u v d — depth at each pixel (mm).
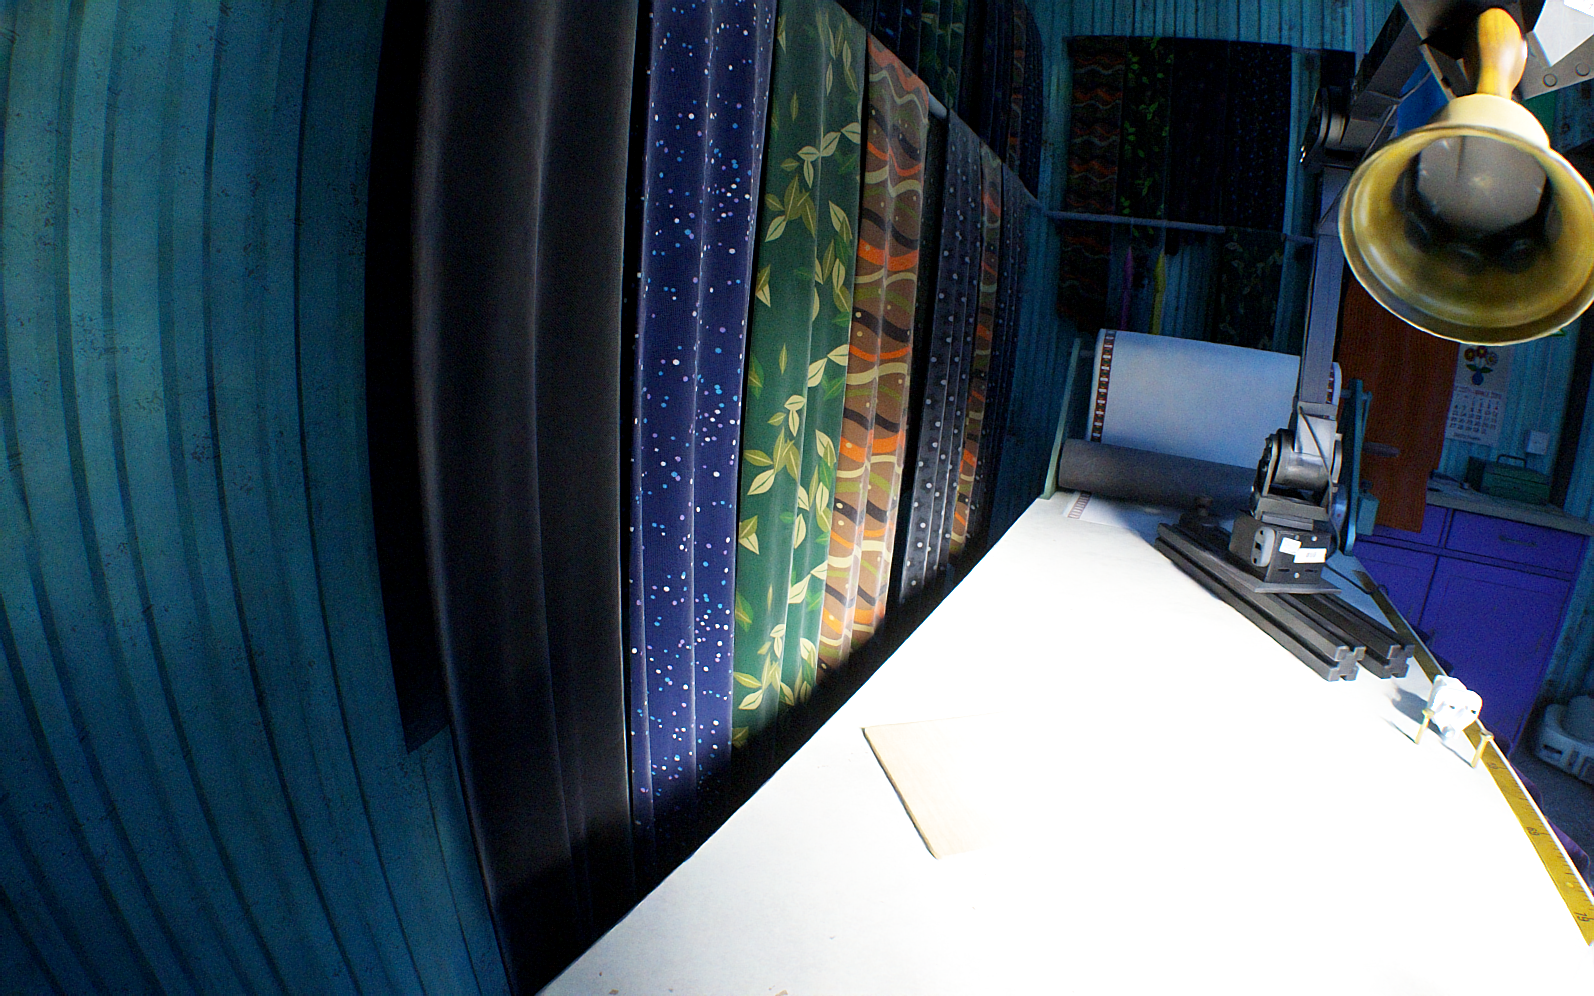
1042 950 321
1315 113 618
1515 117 143
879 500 1063
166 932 398
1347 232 186
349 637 570
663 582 617
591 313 471
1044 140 2390
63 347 321
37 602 318
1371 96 504
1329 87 584
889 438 1041
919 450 1220
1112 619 760
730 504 672
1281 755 494
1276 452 741
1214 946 314
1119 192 2310
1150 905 349
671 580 619
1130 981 297
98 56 289
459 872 713
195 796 429
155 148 349
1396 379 1530
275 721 505
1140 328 2365
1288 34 1908
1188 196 2106
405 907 643
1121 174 2293
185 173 368
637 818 626
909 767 475
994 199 1374
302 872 521
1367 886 343
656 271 543
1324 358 708
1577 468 1708
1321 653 637
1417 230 185
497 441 419
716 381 635
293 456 492
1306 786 452
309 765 537
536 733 487
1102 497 1325
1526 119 143
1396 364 1527
